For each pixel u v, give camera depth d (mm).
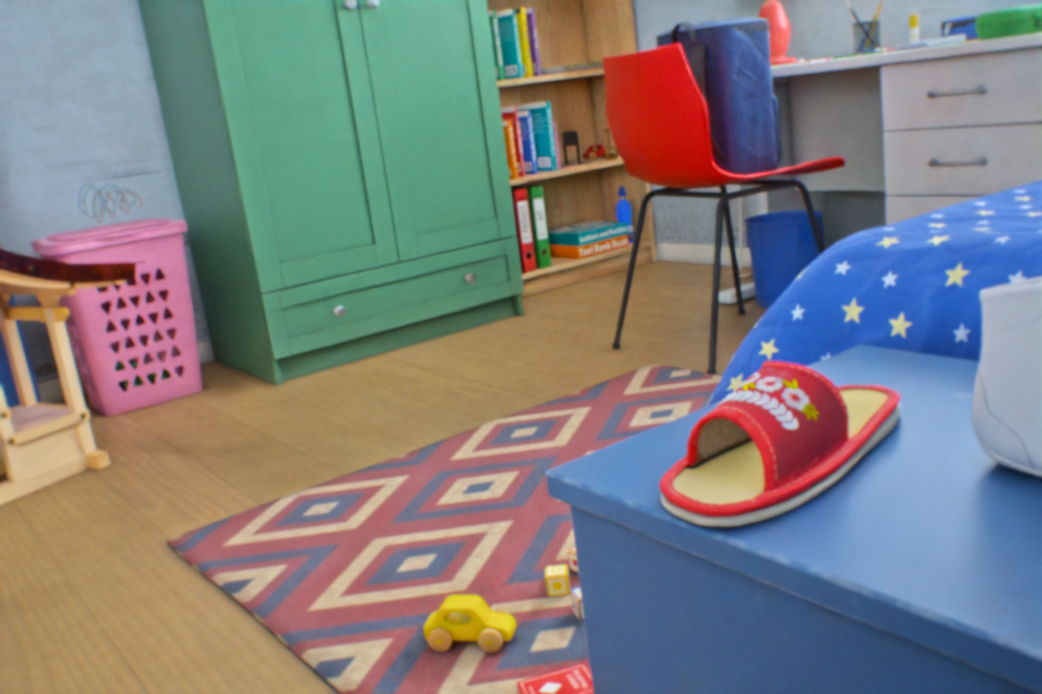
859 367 885
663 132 2456
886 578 527
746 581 609
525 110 3808
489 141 3229
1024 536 552
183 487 2169
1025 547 540
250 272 2862
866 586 522
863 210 3294
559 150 4079
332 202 2938
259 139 2782
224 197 2879
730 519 604
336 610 1516
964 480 632
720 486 643
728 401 669
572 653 1317
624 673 743
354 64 2914
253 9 2725
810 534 587
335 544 1753
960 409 753
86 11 2994
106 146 3077
